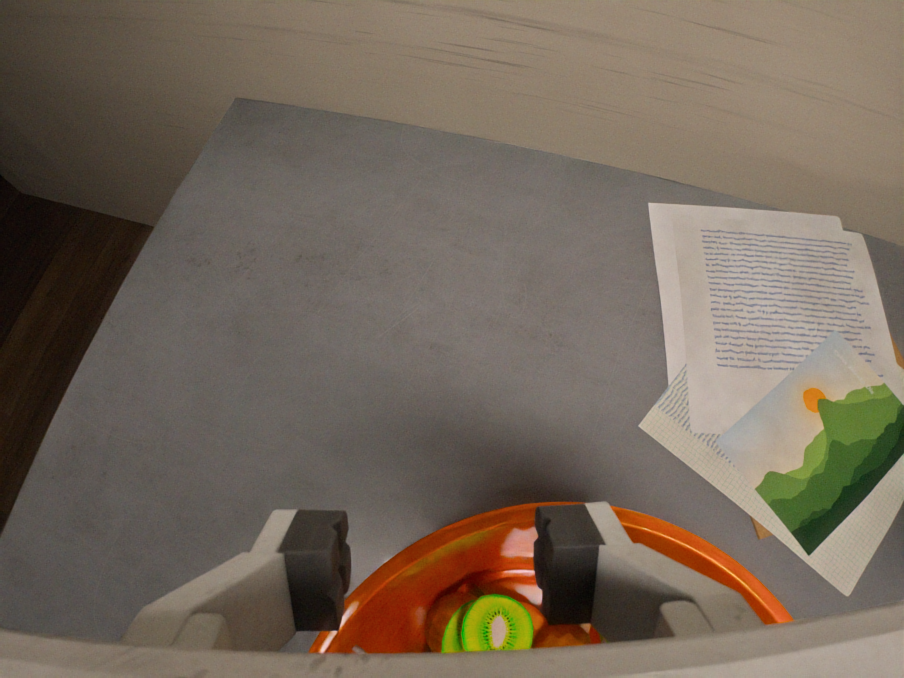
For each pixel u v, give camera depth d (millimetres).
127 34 767
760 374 526
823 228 596
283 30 683
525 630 365
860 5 411
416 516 498
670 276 577
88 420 549
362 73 721
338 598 91
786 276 565
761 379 524
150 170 1203
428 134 675
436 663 53
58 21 771
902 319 547
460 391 543
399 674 51
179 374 565
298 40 694
